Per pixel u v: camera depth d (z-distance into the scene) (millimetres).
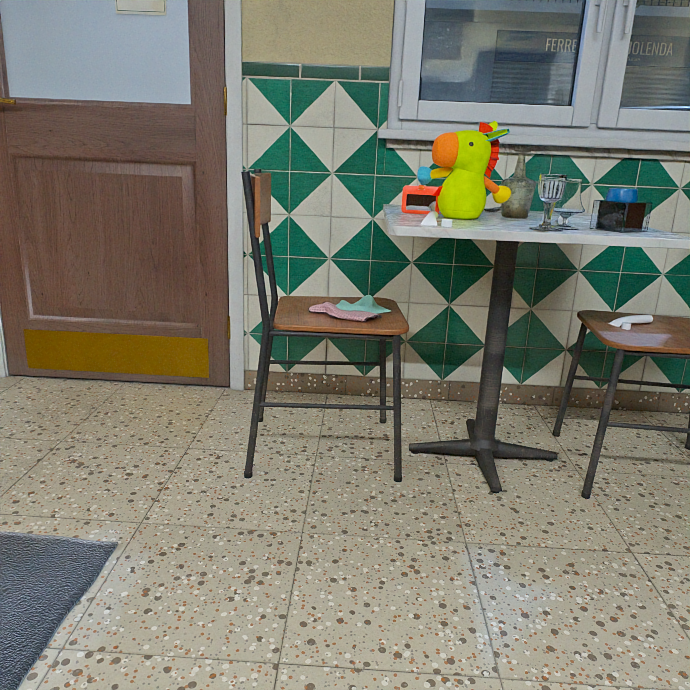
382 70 1995
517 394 2309
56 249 2225
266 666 1082
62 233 2207
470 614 1228
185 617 1188
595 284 2173
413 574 1339
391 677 1070
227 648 1118
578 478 1785
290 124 2058
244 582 1292
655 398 2290
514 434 2059
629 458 1923
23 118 2091
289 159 2092
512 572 1360
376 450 1903
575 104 2013
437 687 1054
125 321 2299
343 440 1961
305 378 2327
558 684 1071
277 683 1048
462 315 2227
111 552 1358
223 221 2165
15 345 2340
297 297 1918
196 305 2274
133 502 1567
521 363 2272
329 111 2040
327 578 1315
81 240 2211
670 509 1642
